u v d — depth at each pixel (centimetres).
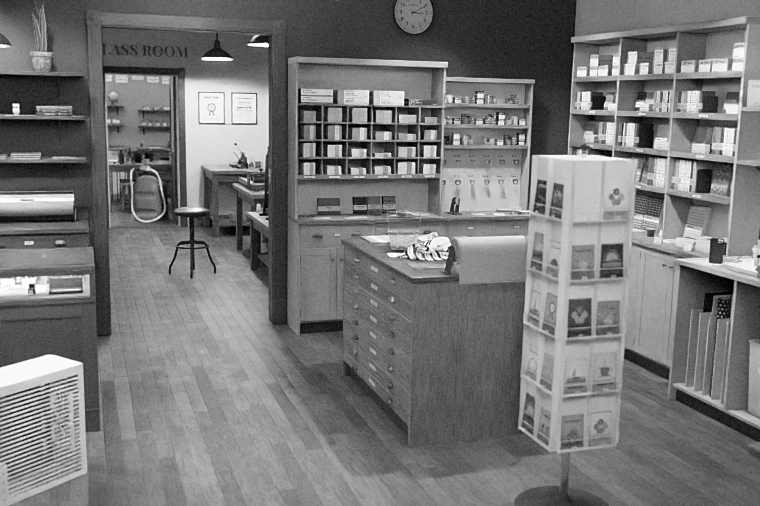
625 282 365.1
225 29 653.6
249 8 658.4
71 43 622.6
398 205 720.8
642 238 607.7
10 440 406.5
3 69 611.3
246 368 589.3
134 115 1578.9
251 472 425.2
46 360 414.0
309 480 417.7
